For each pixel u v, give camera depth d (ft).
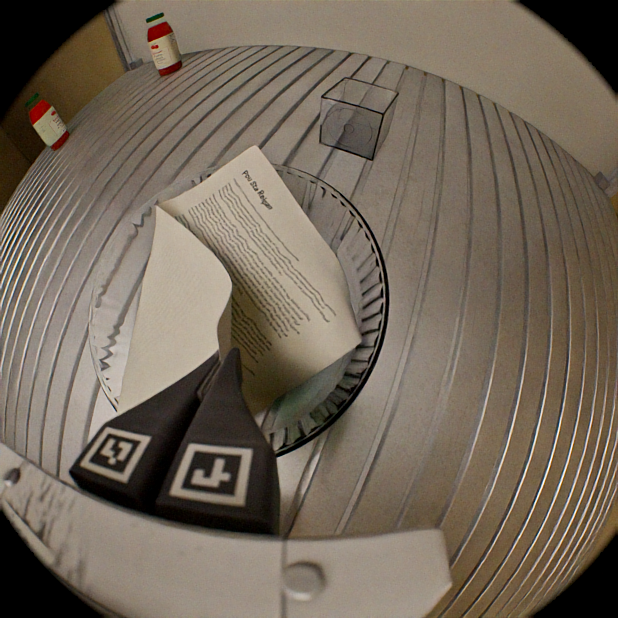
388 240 0.900
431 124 1.090
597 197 1.124
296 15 1.118
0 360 0.654
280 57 1.345
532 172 1.062
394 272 0.823
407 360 0.765
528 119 1.266
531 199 0.981
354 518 0.609
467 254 0.893
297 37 1.354
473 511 0.601
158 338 0.492
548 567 0.433
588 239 0.954
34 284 0.786
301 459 0.661
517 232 0.905
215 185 0.721
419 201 0.913
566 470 0.611
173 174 0.941
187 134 1.045
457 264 0.841
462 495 0.622
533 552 0.496
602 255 0.934
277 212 0.741
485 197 0.948
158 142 1.029
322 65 1.283
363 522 0.605
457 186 0.953
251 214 0.727
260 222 0.723
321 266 0.691
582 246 0.929
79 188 0.950
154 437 0.182
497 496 0.611
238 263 0.653
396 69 1.325
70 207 0.911
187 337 0.484
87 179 0.967
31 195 0.986
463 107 1.268
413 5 0.790
